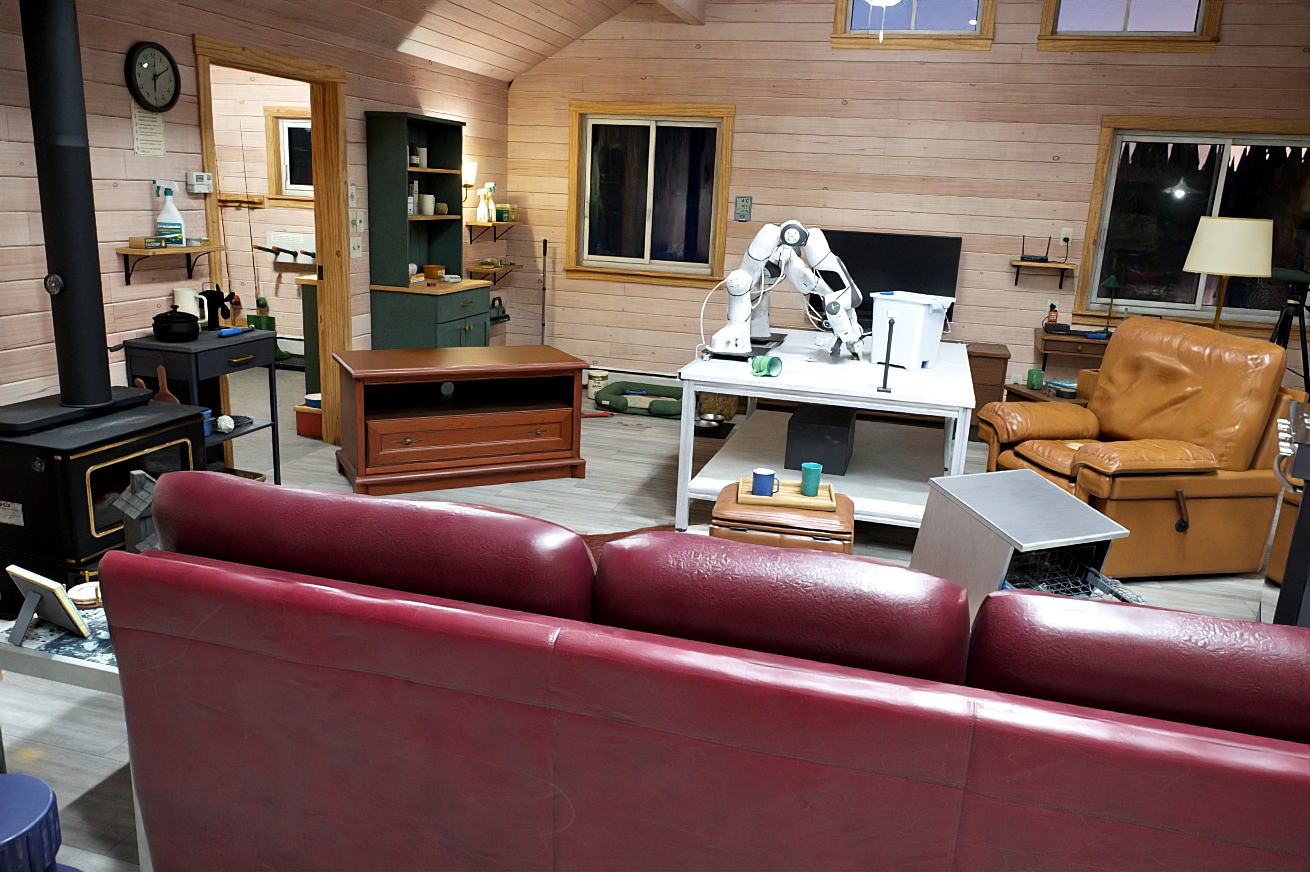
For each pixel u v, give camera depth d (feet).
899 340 15.157
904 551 14.294
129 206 12.841
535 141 23.649
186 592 5.546
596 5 21.291
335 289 17.739
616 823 5.204
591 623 5.269
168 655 5.745
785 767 4.780
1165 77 19.769
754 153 22.310
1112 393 15.186
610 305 24.078
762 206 22.532
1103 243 20.882
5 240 11.172
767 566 5.049
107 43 12.217
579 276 24.078
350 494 5.903
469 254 22.530
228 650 5.599
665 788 5.044
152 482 7.916
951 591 4.878
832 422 15.287
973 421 20.906
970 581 9.712
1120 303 21.163
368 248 18.436
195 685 5.747
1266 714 4.472
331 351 18.034
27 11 9.838
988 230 21.330
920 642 4.839
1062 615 4.701
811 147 21.942
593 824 5.243
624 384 23.334
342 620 5.296
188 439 11.543
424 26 18.136
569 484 16.700
